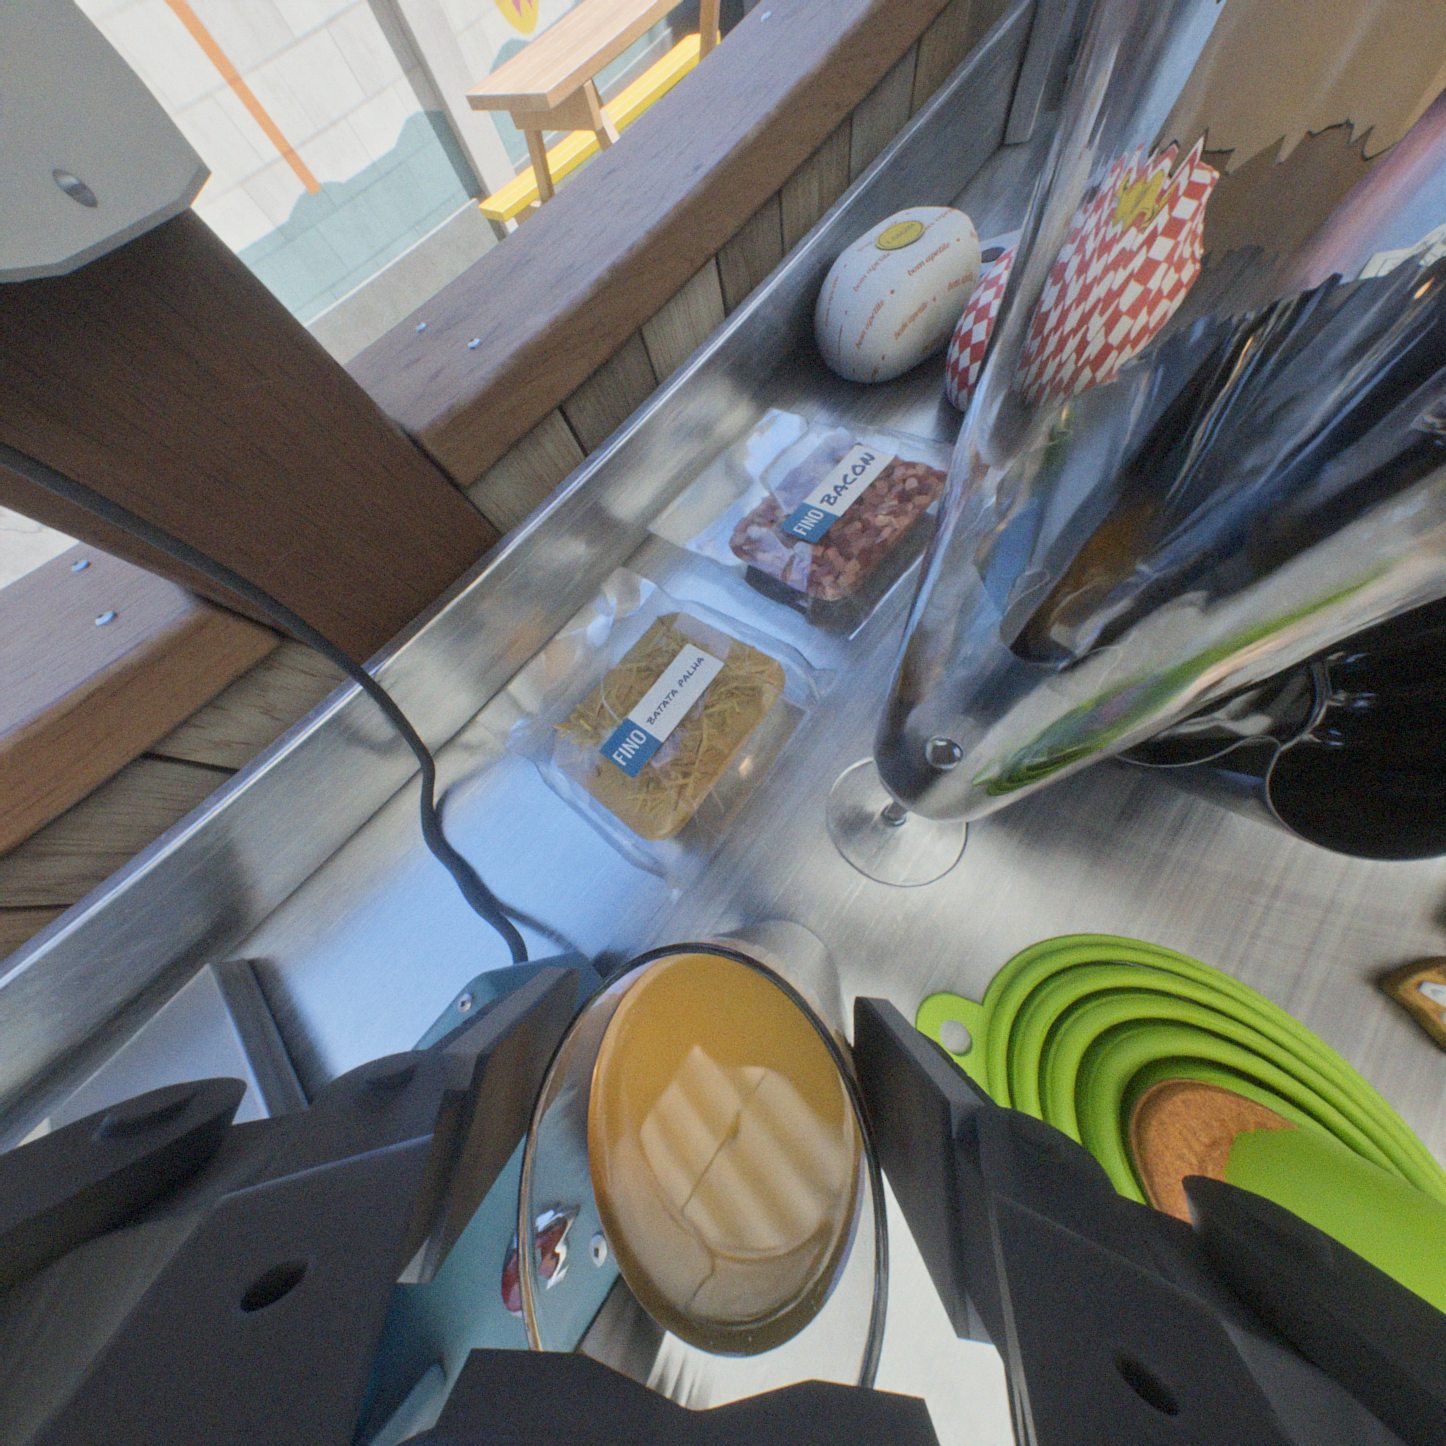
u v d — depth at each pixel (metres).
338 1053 0.228
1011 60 0.398
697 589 0.306
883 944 0.188
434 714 0.282
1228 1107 0.117
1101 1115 0.134
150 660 0.215
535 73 1.739
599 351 0.290
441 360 0.275
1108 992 0.156
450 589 0.260
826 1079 0.081
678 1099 0.086
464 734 0.301
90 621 0.229
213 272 0.183
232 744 0.268
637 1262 0.078
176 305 0.180
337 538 0.244
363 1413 0.103
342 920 0.261
